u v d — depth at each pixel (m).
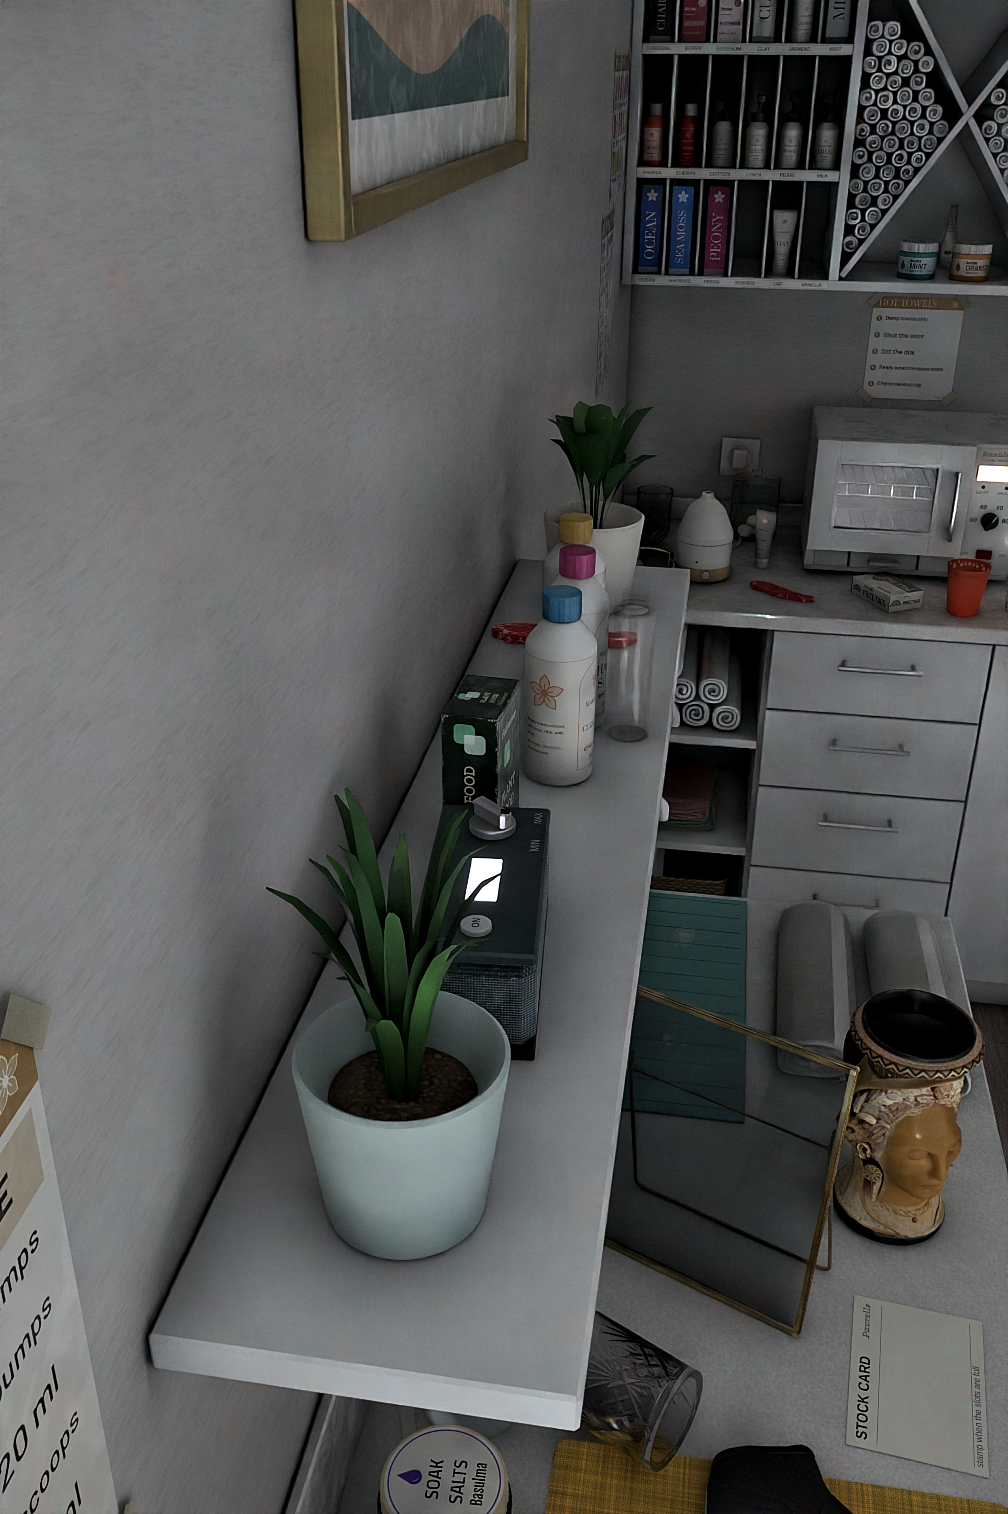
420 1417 1.075
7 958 0.473
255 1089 0.764
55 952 0.509
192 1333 0.626
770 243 2.872
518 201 1.406
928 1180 1.188
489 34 1.121
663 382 3.043
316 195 0.718
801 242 2.861
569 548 1.140
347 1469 1.024
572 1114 0.757
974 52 2.660
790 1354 1.129
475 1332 0.627
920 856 2.812
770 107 2.759
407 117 0.877
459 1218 0.659
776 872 2.883
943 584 2.785
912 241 2.615
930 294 2.873
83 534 0.504
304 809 0.816
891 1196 1.225
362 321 0.857
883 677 2.654
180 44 0.554
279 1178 0.712
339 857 0.905
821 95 2.735
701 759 3.219
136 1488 0.633
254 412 0.675
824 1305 1.174
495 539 1.432
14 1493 0.508
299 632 0.778
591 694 1.071
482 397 1.291
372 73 0.789
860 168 2.522
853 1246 1.232
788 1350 1.133
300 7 0.680
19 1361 0.503
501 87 1.192
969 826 2.764
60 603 0.491
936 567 2.783
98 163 0.493
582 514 1.225
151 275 0.544
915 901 2.860
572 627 1.048
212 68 0.589
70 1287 0.542
